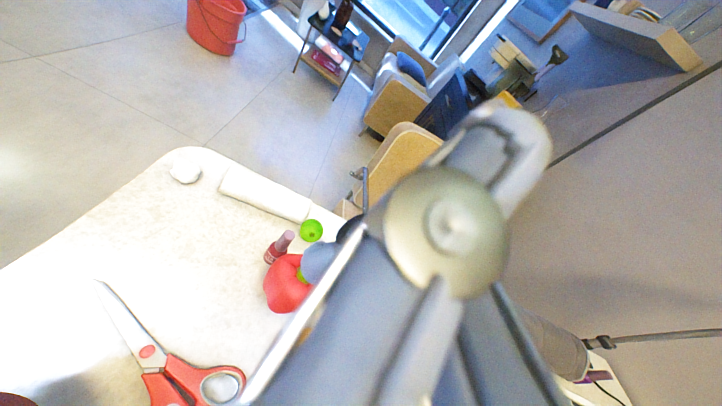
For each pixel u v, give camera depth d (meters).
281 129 1.786
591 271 0.973
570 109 1.394
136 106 1.291
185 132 1.353
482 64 2.495
